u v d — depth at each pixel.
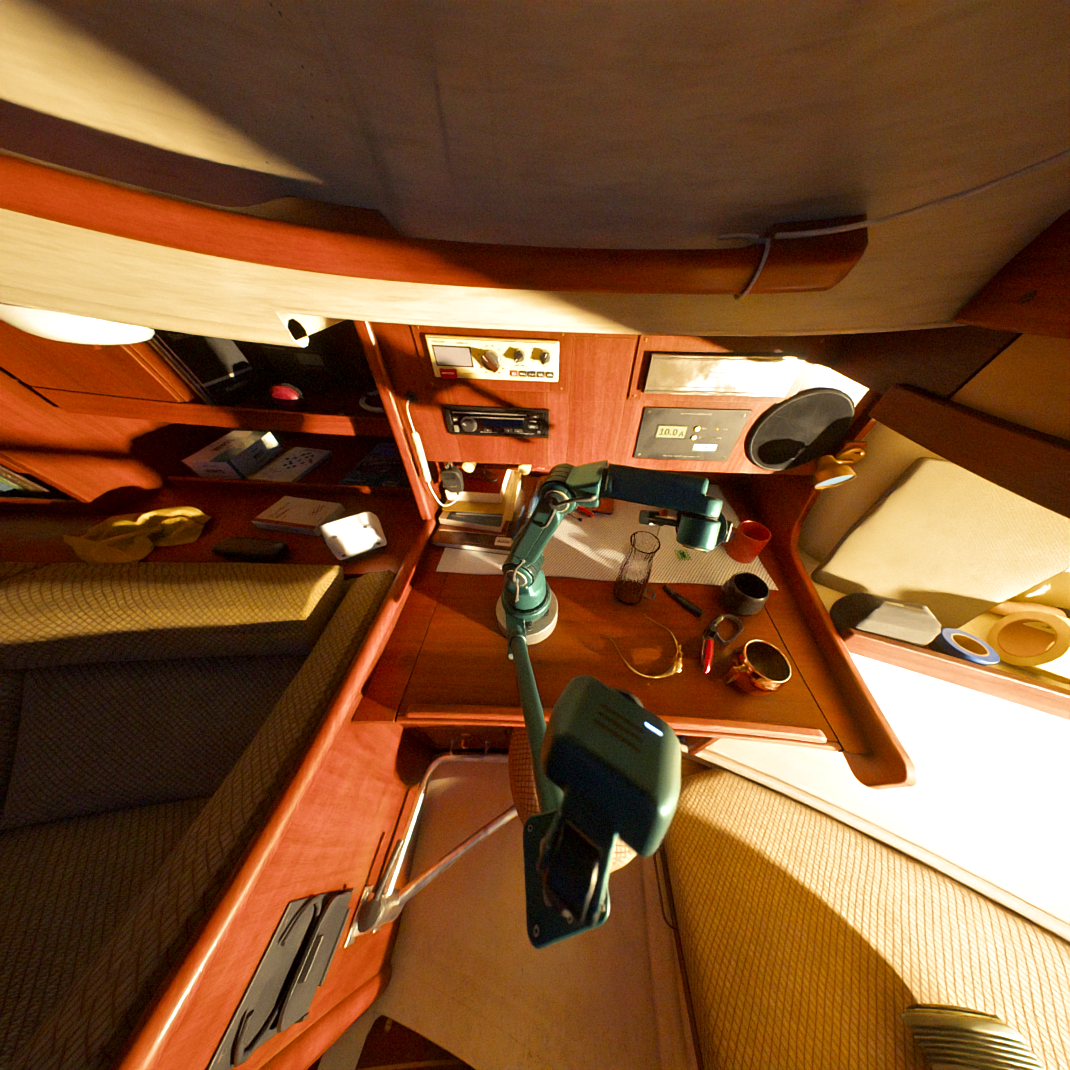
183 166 0.351
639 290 0.353
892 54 0.291
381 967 0.846
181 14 0.295
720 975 0.664
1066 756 0.691
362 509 0.975
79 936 0.684
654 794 0.176
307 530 0.878
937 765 0.742
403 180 0.335
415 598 0.800
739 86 0.293
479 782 0.999
